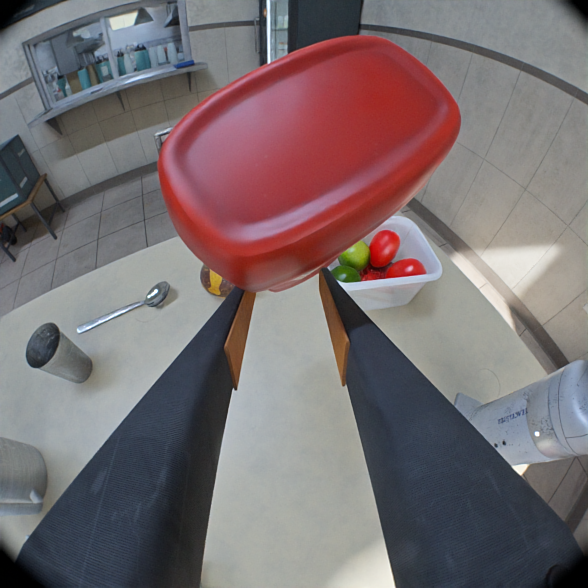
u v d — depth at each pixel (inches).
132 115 65.28
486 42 30.25
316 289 17.73
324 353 14.98
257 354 14.81
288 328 15.90
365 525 9.30
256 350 14.95
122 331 15.13
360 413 2.14
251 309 4.26
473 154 47.43
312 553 8.47
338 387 13.76
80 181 70.42
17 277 53.24
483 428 9.40
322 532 9.15
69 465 9.55
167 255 19.27
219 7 50.63
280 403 13.15
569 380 5.69
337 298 3.54
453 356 14.85
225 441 11.77
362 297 14.92
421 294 17.75
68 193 70.38
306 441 11.98
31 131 47.80
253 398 13.25
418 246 15.89
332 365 14.54
